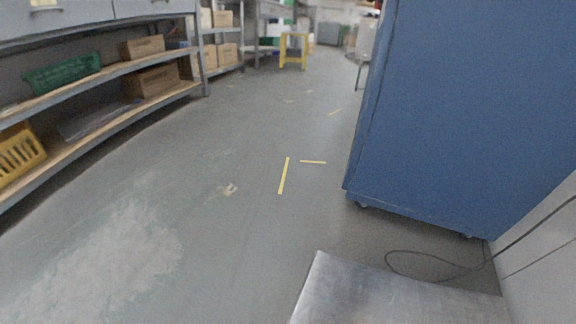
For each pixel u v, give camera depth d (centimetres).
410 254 46.8
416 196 42.1
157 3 69.4
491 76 20.9
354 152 42.8
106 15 50.3
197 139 88.9
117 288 33.5
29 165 44.3
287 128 99.8
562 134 17.3
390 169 41.2
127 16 59.2
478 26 17.9
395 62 28.2
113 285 33.8
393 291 30.2
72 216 46.4
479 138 27.6
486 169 29.7
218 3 171.2
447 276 39.9
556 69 13.9
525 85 18.1
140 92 100.5
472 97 24.6
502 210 31.9
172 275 39.8
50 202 48.5
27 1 24.1
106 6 48.4
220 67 172.8
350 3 522.7
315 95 144.4
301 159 79.8
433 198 40.1
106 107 91.8
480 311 23.3
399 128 35.0
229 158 78.2
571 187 21.1
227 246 48.4
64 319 23.2
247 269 43.8
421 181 39.2
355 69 259.0
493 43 18.0
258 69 214.6
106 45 92.8
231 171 72.1
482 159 29.2
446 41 22.0
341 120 111.5
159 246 45.4
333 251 48.7
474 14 17.2
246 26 237.5
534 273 24.6
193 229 51.4
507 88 20.2
